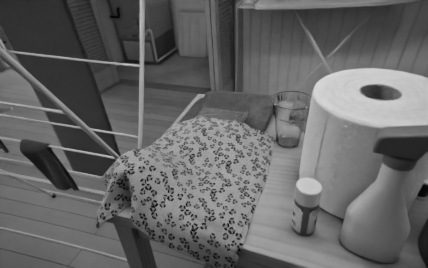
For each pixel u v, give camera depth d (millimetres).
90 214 1646
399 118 426
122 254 1426
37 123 2508
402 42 2055
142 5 852
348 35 1963
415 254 491
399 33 2033
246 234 530
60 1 962
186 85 2995
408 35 2025
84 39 2675
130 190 568
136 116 2521
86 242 1499
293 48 2290
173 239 553
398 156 381
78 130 1302
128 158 592
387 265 477
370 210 437
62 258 1440
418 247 501
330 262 482
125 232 641
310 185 477
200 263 1358
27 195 1809
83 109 1214
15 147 2234
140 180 559
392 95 500
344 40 1983
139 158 591
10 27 1093
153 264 753
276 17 2208
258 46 2370
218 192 596
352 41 2138
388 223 433
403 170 385
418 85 495
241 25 2309
